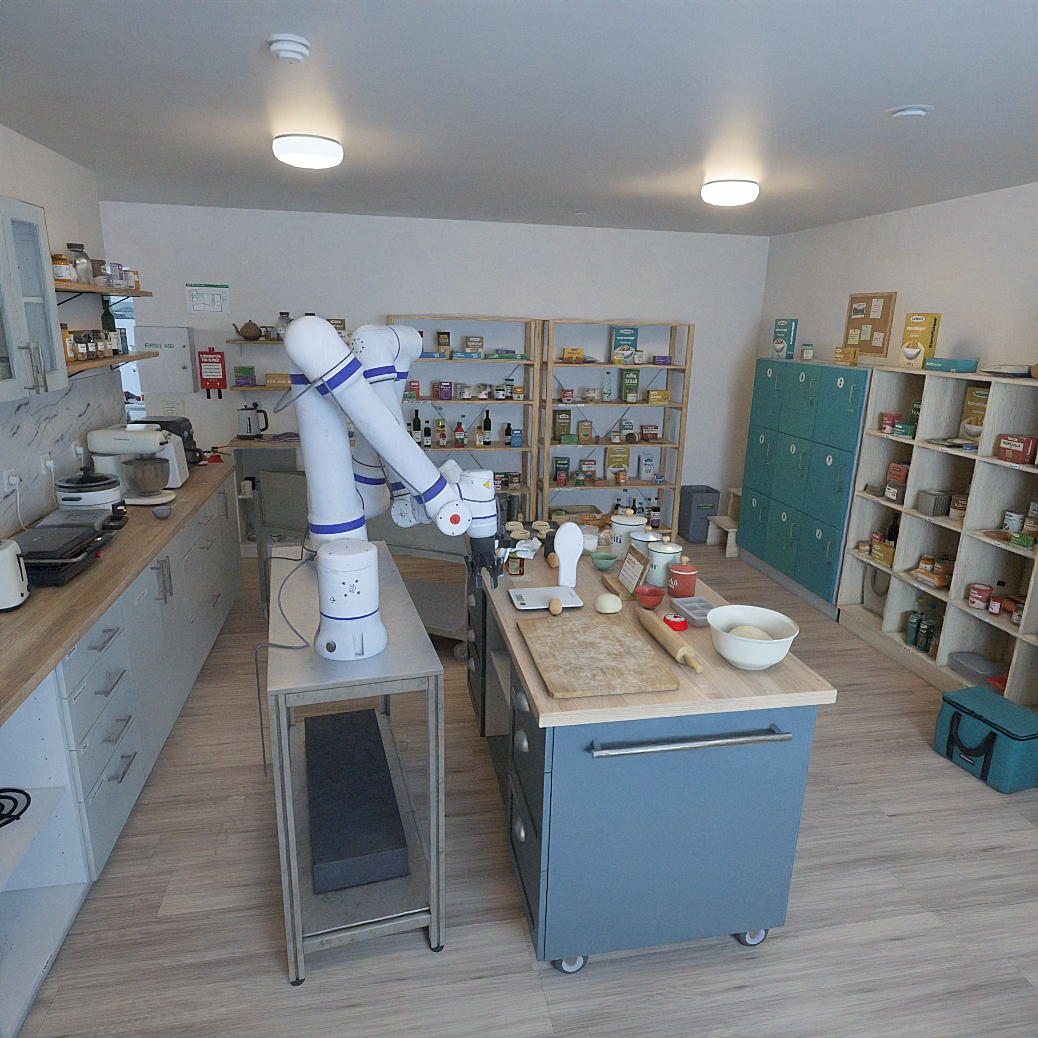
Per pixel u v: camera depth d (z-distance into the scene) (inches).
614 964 82.68
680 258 229.59
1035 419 134.61
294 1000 77.34
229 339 210.86
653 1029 75.20
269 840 100.71
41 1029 73.59
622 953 84.15
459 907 90.09
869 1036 75.11
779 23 69.83
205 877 93.83
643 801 73.51
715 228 217.24
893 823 107.59
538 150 124.08
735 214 189.15
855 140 112.22
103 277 138.08
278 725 70.42
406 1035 73.89
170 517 127.67
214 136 120.46
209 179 159.43
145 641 107.86
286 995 77.89
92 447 132.69
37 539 97.55
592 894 75.54
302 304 212.05
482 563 87.31
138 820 104.00
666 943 79.41
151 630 110.79
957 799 113.52
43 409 127.16
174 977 79.66
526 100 96.19
